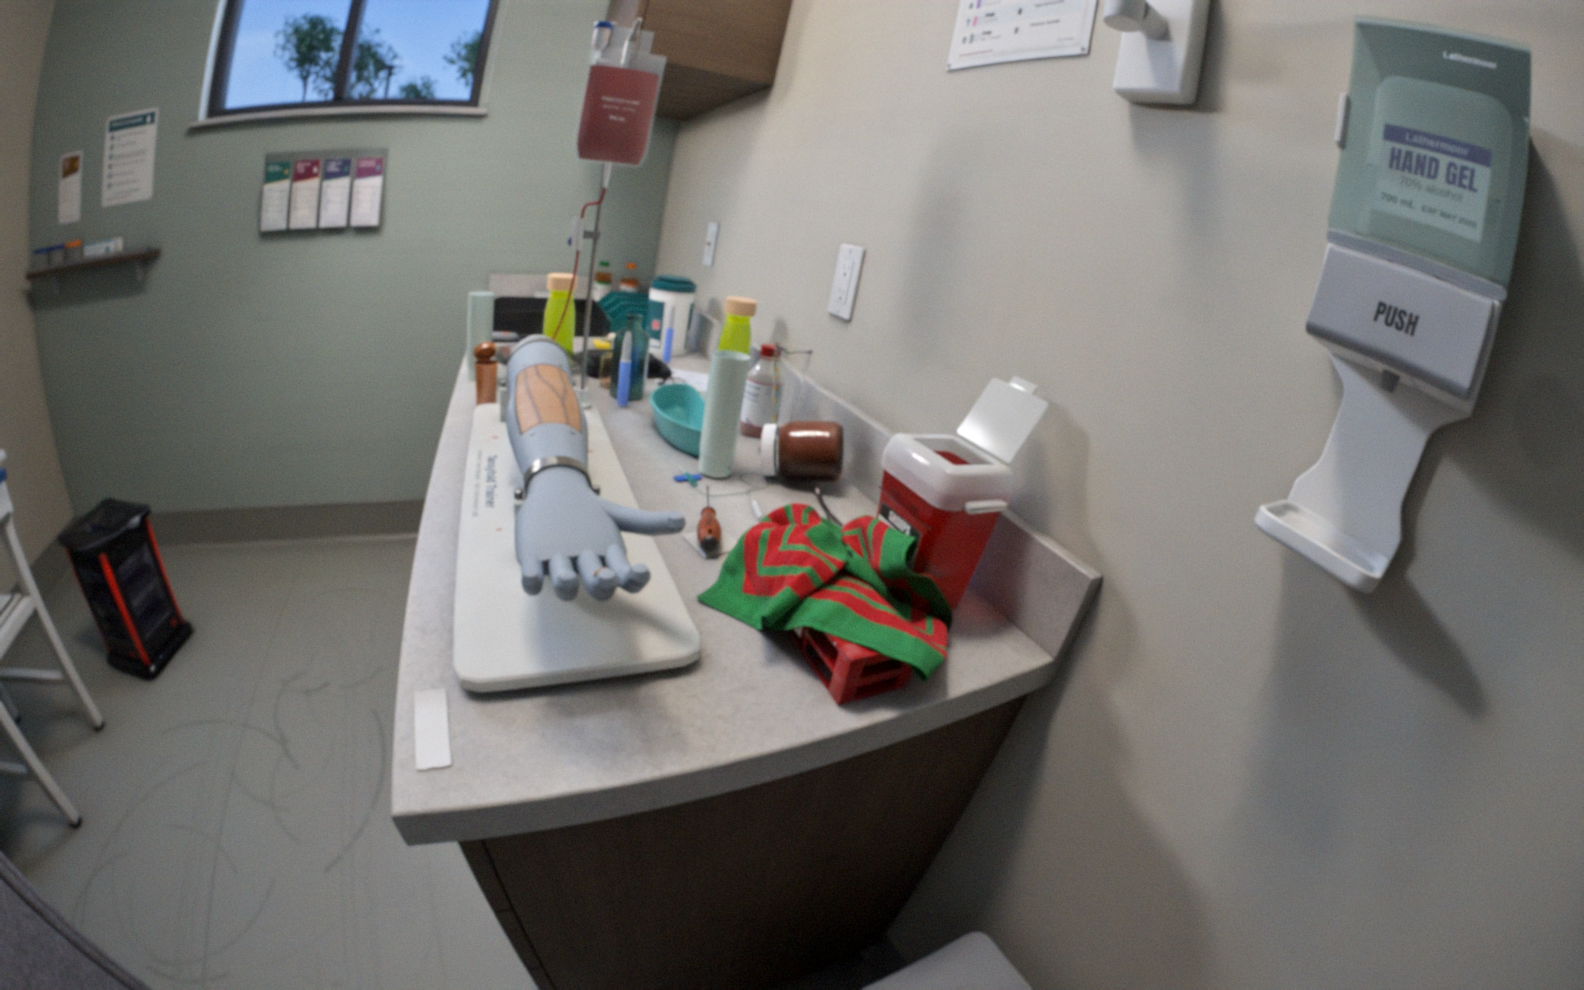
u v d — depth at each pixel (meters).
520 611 0.435
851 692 0.448
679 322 1.337
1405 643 0.278
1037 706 0.597
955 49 0.626
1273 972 0.315
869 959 0.907
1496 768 0.198
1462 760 0.224
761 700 0.438
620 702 0.402
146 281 0.952
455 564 0.494
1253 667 0.389
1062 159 0.523
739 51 1.018
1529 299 0.184
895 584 0.554
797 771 0.420
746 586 0.553
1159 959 0.423
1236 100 0.351
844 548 0.559
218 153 0.952
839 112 0.878
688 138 1.619
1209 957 0.376
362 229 1.348
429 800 0.278
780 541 0.542
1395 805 0.264
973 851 0.680
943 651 0.468
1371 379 0.293
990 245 0.626
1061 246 0.541
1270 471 0.379
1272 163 0.339
